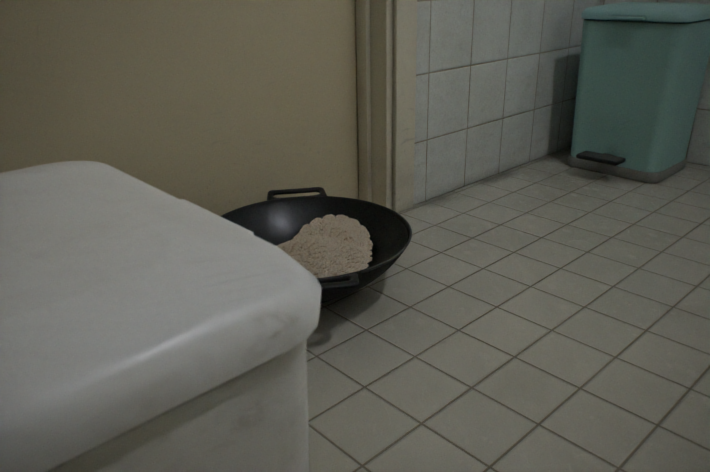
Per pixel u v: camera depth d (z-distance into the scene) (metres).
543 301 1.013
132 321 0.215
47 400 0.186
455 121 1.458
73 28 0.905
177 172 1.087
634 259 1.151
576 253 1.180
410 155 1.368
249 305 0.232
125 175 0.379
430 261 1.160
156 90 1.019
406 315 0.980
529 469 0.674
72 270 0.242
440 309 0.995
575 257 1.164
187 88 1.055
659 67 1.447
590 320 0.955
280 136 1.220
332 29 1.235
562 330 0.931
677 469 0.670
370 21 1.253
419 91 1.341
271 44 1.146
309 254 1.052
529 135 1.705
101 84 0.955
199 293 0.232
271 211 1.164
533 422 0.743
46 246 0.265
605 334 0.918
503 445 0.708
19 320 0.209
